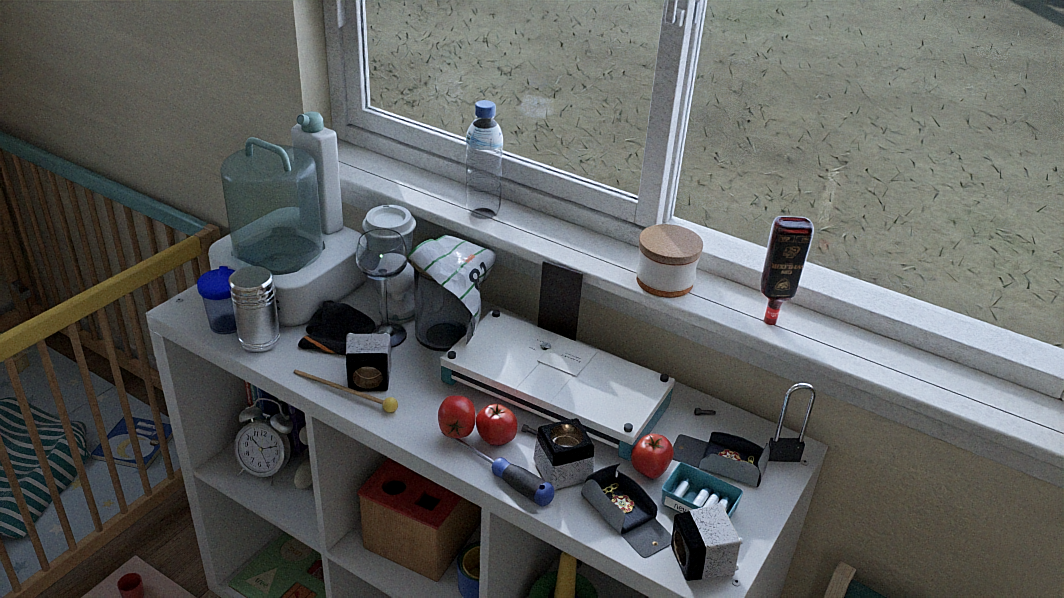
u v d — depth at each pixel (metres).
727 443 1.429
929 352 1.389
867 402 1.388
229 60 1.838
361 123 1.830
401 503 1.607
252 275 1.518
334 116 1.854
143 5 1.904
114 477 2.076
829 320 1.443
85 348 2.735
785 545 1.422
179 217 2.107
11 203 2.638
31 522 1.921
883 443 1.420
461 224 1.628
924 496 1.424
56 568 2.018
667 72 1.416
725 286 1.507
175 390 1.719
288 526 1.736
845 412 1.432
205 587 2.075
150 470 2.327
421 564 1.643
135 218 2.309
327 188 1.660
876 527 1.501
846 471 1.482
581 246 1.585
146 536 2.183
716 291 1.494
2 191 2.570
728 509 1.326
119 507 2.136
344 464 1.639
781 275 1.363
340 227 1.723
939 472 1.390
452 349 1.513
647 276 1.467
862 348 1.388
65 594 2.042
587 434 1.341
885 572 1.534
